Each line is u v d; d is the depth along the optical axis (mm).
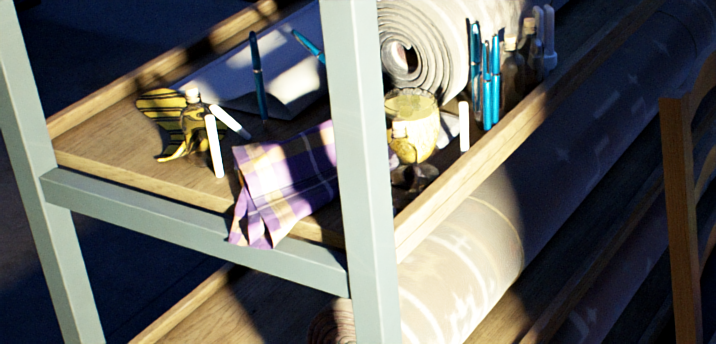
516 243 1704
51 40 4064
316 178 1302
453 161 1358
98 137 1436
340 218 1256
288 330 1738
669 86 2201
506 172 1774
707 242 1728
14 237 2953
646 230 2388
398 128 1227
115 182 3183
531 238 1740
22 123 1355
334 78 1063
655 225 2418
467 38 1388
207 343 1716
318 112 1479
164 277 2779
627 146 2071
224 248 1288
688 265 1607
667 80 2189
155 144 1415
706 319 2578
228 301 1806
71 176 1397
